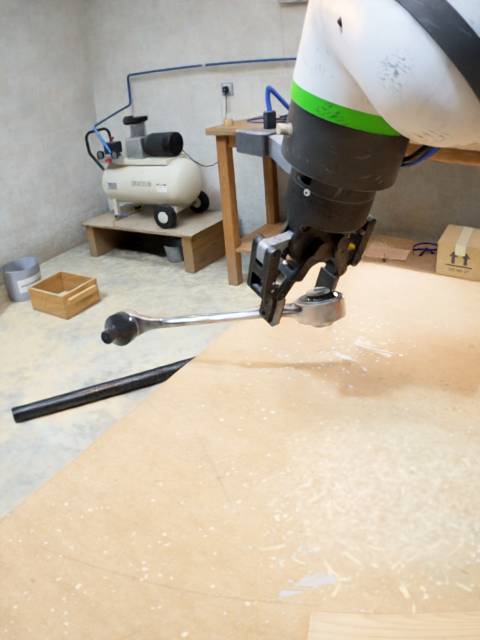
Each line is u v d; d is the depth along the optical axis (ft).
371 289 2.361
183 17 9.314
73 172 11.567
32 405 6.124
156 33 9.808
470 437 1.415
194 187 9.945
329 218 1.340
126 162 10.159
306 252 1.478
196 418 1.619
